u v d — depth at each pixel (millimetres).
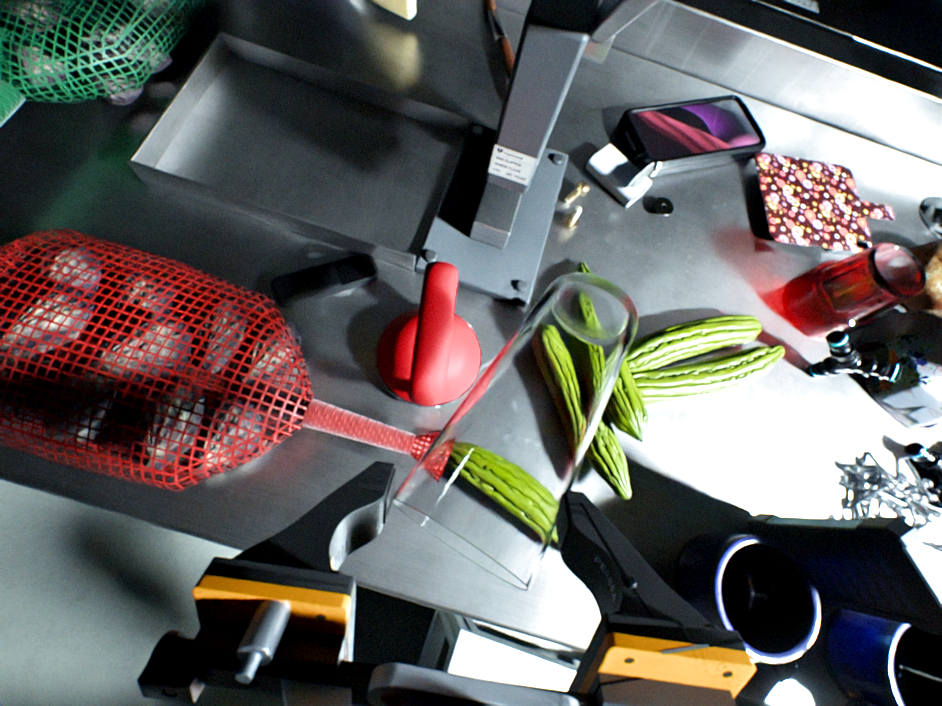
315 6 551
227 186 453
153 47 471
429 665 1005
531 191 494
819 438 467
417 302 448
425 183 489
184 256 428
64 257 350
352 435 344
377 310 440
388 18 562
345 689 124
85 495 356
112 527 1117
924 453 453
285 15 539
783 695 385
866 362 440
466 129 508
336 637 130
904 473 468
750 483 440
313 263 445
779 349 455
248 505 370
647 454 434
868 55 567
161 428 298
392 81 532
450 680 112
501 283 453
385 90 489
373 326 434
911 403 467
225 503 368
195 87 468
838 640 373
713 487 433
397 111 511
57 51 468
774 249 537
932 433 488
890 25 715
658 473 430
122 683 1026
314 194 465
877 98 578
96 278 355
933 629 296
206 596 125
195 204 447
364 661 1107
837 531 335
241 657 116
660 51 599
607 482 393
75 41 424
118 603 1071
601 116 563
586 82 578
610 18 214
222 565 130
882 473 450
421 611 1158
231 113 481
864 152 613
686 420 451
